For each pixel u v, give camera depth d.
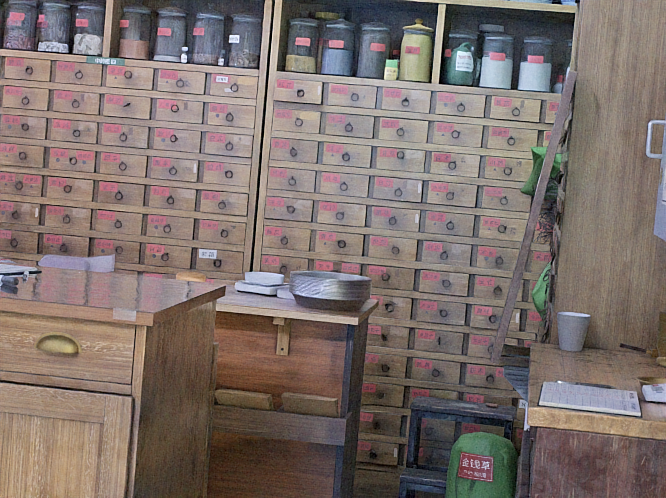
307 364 4.383
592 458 2.823
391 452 5.524
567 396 2.952
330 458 4.390
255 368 4.405
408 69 5.474
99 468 3.112
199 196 5.587
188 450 3.617
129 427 3.095
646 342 3.857
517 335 5.442
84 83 5.607
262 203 5.541
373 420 5.533
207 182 5.565
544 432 2.833
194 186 5.572
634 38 3.816
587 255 3.865
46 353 3.133
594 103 3.840
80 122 5.613
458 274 5.452
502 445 4.837
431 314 5.477
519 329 5.511
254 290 4.584
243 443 4.423
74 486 3.122
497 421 5.203
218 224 5.569
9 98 5.645
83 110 5.611
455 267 5.459
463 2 5.392
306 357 4.382
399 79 5.505
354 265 5.508
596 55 3.832
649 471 2.810
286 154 5.519
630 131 3.831
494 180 5.421
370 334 5.516
